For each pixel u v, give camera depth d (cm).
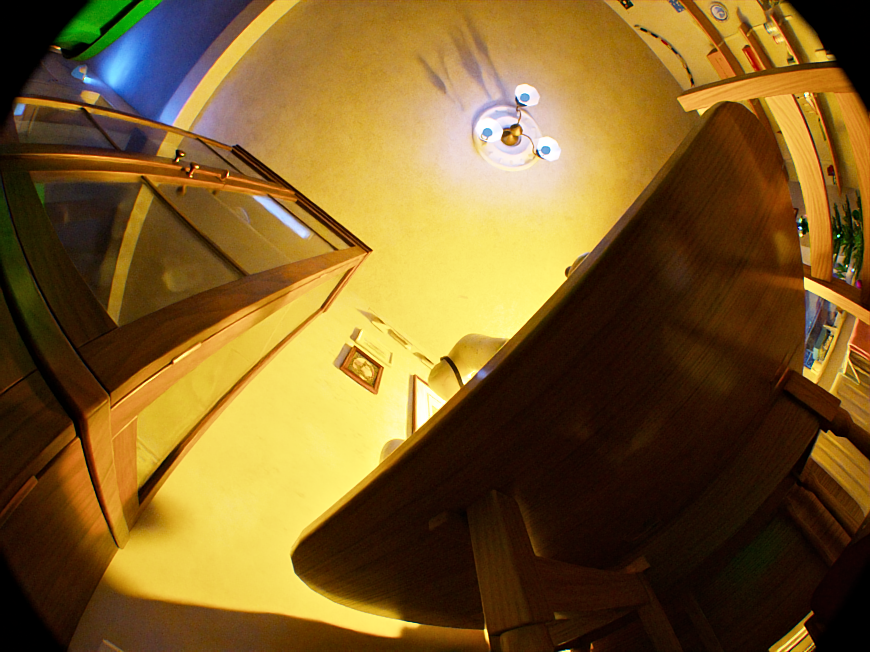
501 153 152.1
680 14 59.3
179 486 31.9
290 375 79.0
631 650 34.4
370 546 24.9
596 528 27.6
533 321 18.0
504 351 18.6
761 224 14.7
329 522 23.1
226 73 109.3
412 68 128.7
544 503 23.8
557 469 22.0
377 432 89.8
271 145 139.9
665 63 114.7
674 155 14.0
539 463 21.5
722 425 23.8
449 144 150.9
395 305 186.3
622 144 150.4
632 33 107.5
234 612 22.6
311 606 32.4
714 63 69.5
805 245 74.7
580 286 16.4
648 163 155.1
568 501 24.2
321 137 142.5
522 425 19.8
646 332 17.8
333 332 119.8
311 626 28.9
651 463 23.8
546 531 26.1
